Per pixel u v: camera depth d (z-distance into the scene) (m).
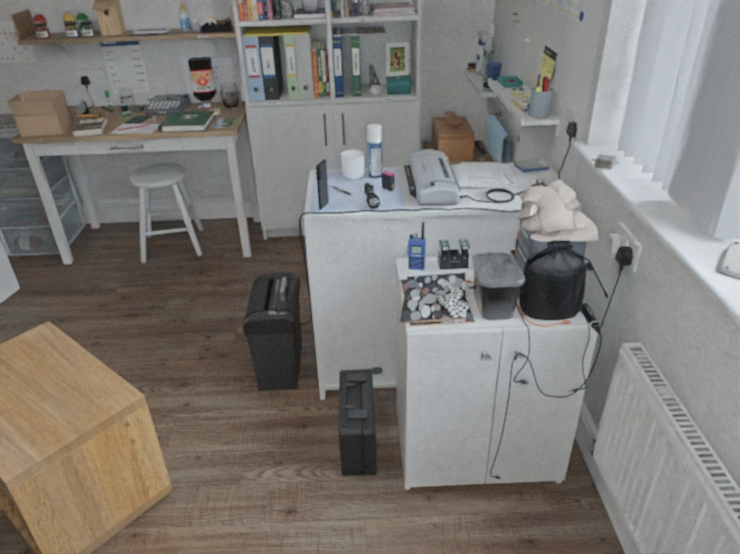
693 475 1.253
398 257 2.025
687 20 1.504
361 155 2.160
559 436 1.832
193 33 3.019
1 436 1.635
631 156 1.829
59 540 1.691
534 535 1.819
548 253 1.573
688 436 1.418
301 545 1.814
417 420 1.780
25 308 2.956
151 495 1.914
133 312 2.898
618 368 1.601
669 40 1.590
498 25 3.084
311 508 1.924
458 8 3.155
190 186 3.648
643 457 1.484
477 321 1.650
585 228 1.605
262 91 3.072
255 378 2.465
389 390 2.380
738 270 1.268
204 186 3.651
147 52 3.232
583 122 1.992
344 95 3.134
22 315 2.904
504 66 2.994
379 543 1.812
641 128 1.723
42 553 1.661
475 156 3.293
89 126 2.957
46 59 3.238
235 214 3.738
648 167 1.713
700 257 1.345
